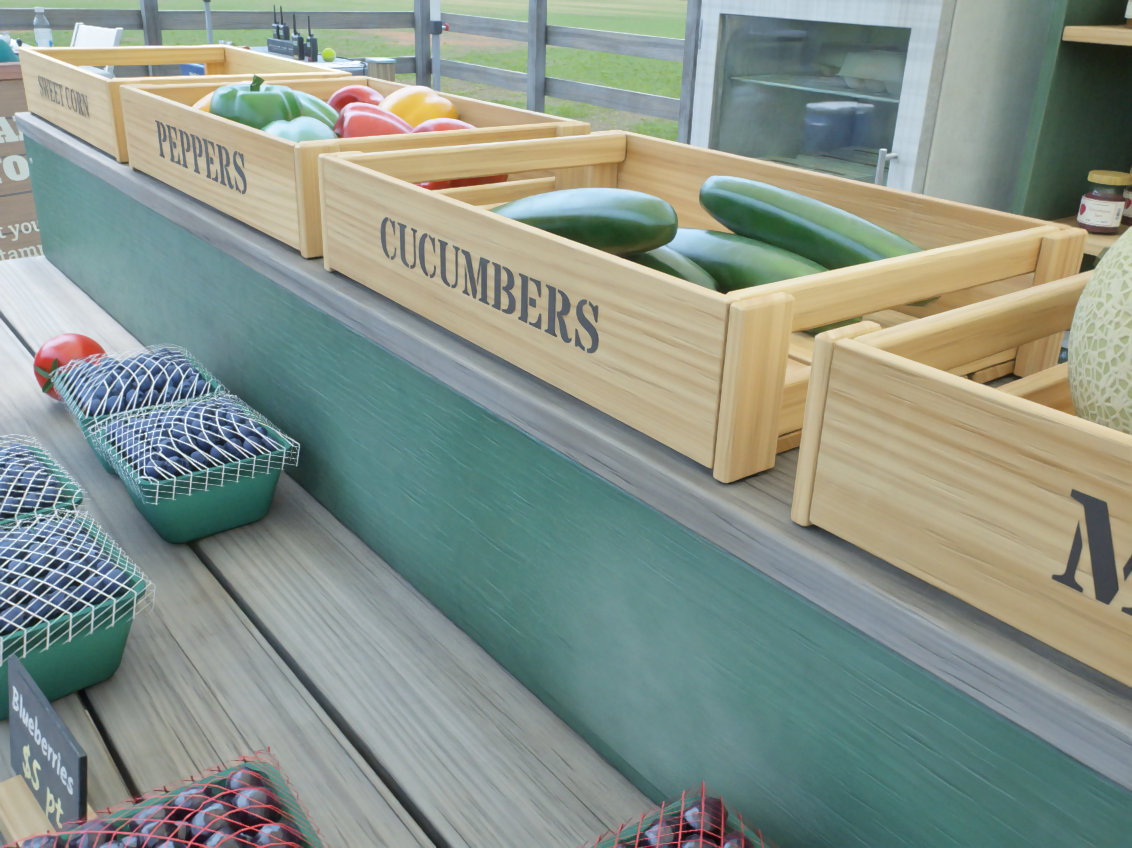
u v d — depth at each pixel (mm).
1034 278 596
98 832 437
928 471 385
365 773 584
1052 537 352
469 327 627
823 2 1949
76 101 1219
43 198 1433
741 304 446
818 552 427
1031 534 358
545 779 583
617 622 555
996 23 1867
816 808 463
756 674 475
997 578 373
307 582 757
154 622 708
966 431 369
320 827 547
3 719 613
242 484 797
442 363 637
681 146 836
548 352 566
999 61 1911
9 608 586
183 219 967
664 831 448
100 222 1221
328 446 820
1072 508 344
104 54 1448
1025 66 1967
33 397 1051
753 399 466
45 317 1273
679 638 515
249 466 791
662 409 499
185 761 588
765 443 482
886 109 2475
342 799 566
